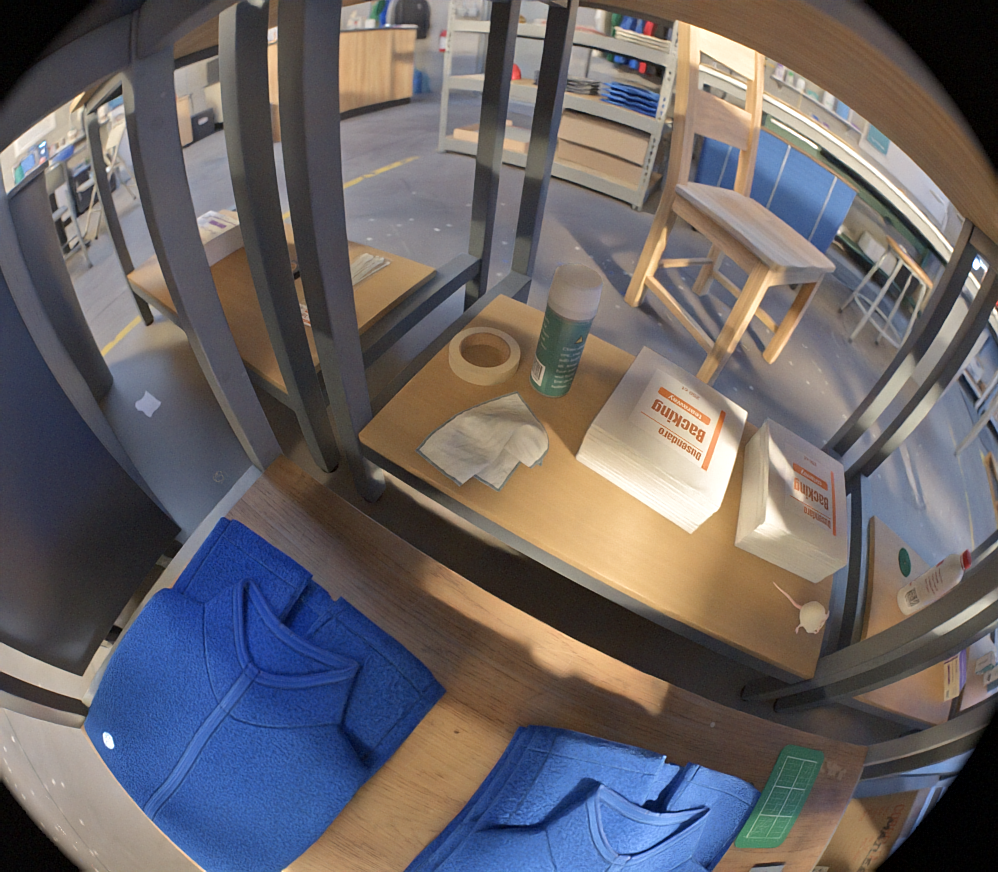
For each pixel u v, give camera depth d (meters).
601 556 0.515
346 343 0.469
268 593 0.348
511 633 0.453
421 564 0.494
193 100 2.674
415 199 1.534
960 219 1.001
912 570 0.487
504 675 0.424
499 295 0.802
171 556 0.605
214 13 0.086
